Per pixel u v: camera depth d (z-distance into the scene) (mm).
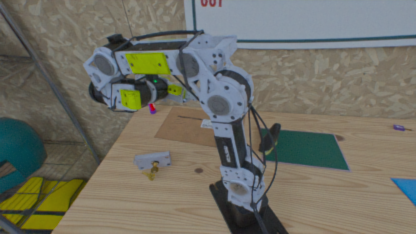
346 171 706
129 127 887
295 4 677
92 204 641
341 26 702
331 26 704
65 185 1442
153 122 908
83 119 1148
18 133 1014
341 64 793
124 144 815
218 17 723
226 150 435
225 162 461
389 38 713
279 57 800
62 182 1506
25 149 1027
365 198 643
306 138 816
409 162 738
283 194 647
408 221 601
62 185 1446
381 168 719
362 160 742
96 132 1202
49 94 1066
